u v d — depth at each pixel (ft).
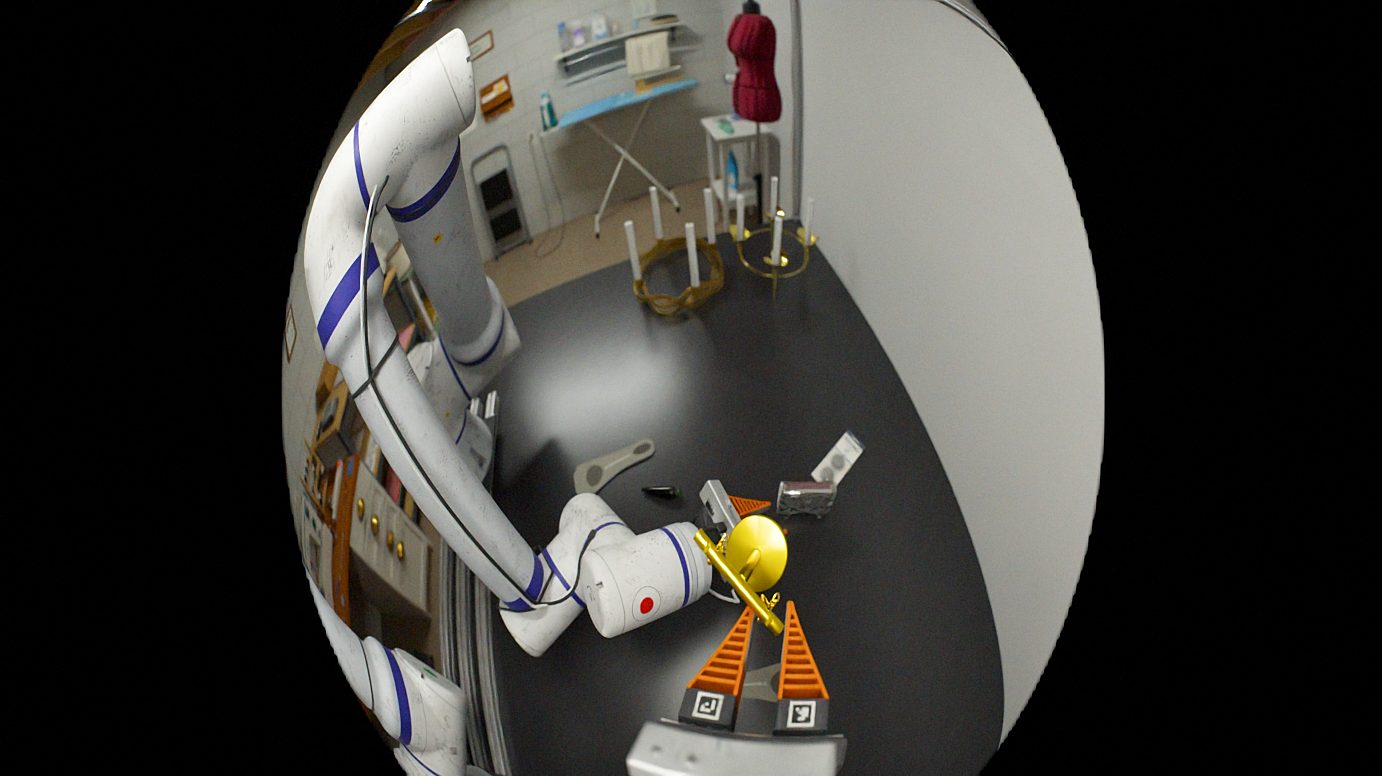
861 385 2.872
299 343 2.546
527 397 3.219
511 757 1.535
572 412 3.064
